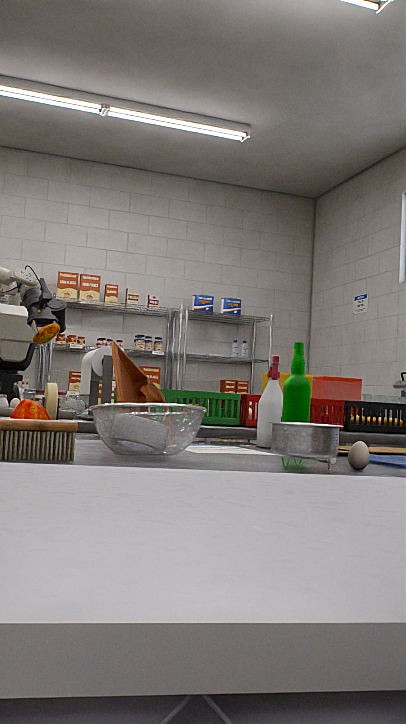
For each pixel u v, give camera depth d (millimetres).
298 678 273
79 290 6287
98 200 6535
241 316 6965
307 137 5678
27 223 6310
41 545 389
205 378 6811
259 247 7063
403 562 397
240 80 4750
